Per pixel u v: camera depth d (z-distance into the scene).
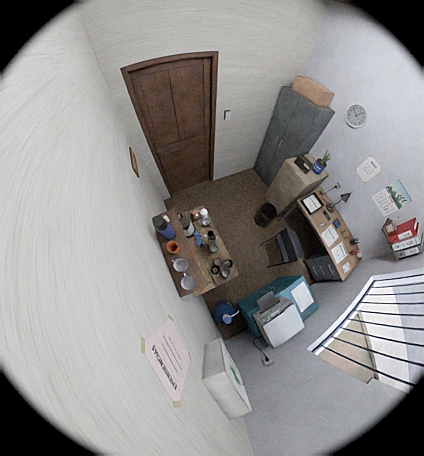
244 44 0.778
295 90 1.209
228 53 0.842
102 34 0.352
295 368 0.688
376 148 0.902
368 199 1.223
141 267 0.511
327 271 1.634
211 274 1.362
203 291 1.298
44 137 0.162
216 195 2.628
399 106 0.466
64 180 0.225
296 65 1.054
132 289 0.371
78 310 0.157
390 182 0.884
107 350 0.164
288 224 2.451
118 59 0.575
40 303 0.096
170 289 0.738
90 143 0.384
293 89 1.221
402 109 0.454
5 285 0.057
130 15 0.321
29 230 0.116
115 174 0.581
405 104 0.403
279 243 1.864
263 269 2.149
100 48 0.433
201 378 0.417
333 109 1.148
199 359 0.536
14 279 0.072
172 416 0.157
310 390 0.436
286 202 2.078
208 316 1.566
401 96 0.397
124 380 0.147
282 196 2.113
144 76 0.837
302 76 1.091
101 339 0.168
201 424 0.193
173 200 2.568
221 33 0.649
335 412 0.216
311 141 1.574
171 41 0.616
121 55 0.559
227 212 2.504
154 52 0.651
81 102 0.328
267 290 1.683
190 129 1.608
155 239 0.912
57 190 0.198
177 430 0.129
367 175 1.134
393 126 0.621
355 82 0.721
